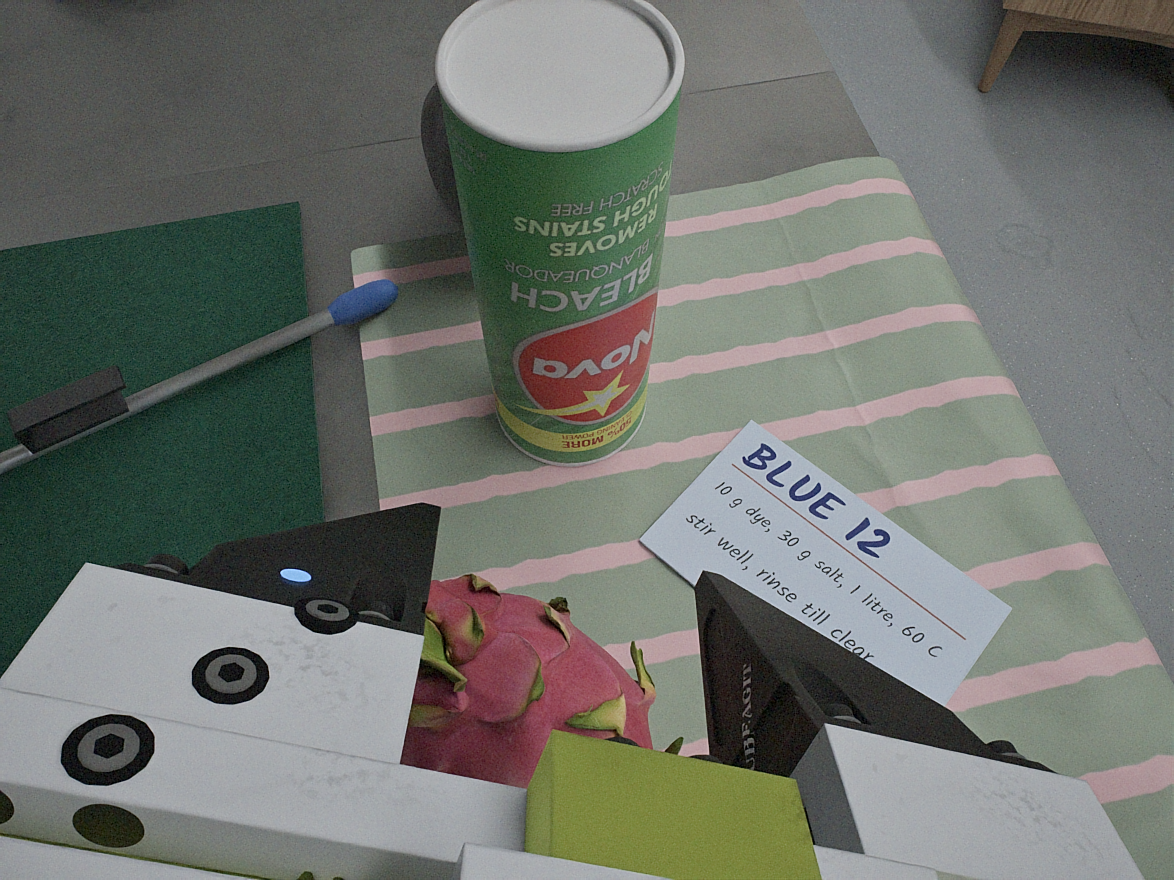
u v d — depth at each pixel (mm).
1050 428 1404
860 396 389
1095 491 1350
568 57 239
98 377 360
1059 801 124
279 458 376
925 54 1839
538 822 89
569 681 256
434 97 405
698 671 332
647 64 237
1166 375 1449
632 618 342
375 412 389
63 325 411
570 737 93
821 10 1913
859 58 1836
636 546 357
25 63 507
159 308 415
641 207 250
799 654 152
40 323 412
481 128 222
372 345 407
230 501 366
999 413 379
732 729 152
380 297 405
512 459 377
